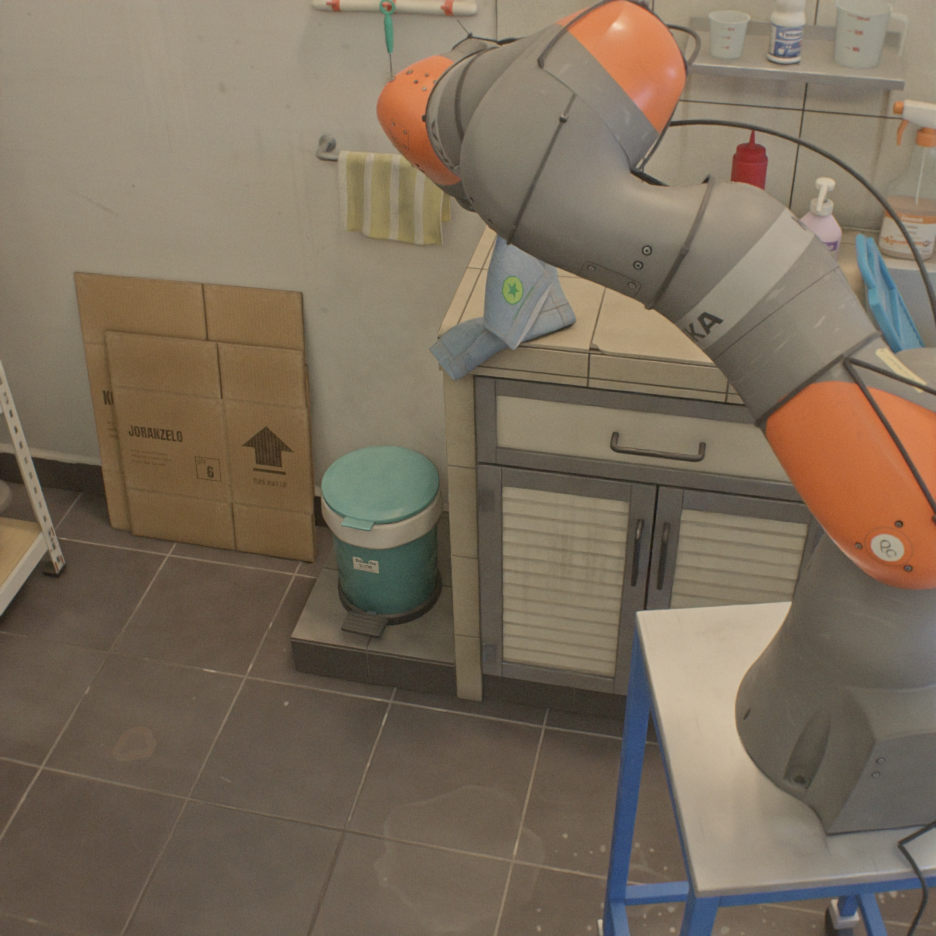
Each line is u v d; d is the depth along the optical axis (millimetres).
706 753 1200
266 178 2169
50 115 2189
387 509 2137
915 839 1107
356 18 1937
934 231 1832
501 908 1930
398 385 2399
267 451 2486
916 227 1829
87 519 2735
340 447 2540
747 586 1911
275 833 2057
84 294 2420
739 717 1220
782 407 944
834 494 924
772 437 967
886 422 887
